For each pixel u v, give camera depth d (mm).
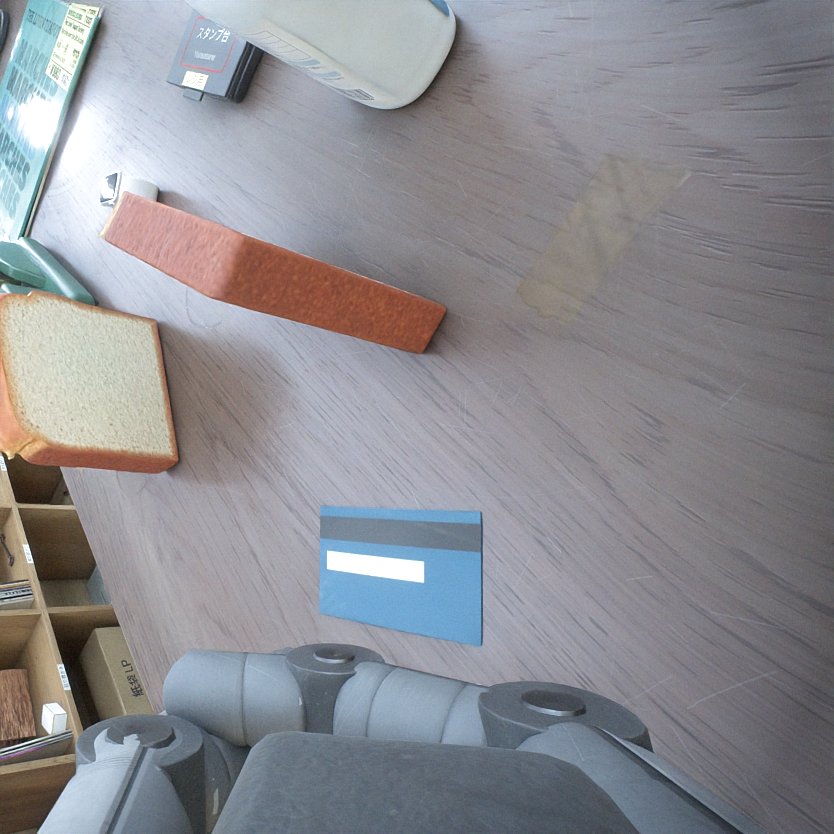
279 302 228
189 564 411
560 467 228
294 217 366
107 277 565
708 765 190
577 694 82
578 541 219
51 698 1529
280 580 341
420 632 266
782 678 181
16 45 891
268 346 372
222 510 389
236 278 214
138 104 555
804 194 189
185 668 108
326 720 97
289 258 221
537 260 244
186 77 458
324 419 328
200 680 105
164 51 527
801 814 181
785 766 182
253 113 412
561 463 228
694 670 191
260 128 404
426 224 290
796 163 192
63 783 1399
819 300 183
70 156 678
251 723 100
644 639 200
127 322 463
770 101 199
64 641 1759
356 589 296
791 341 184
